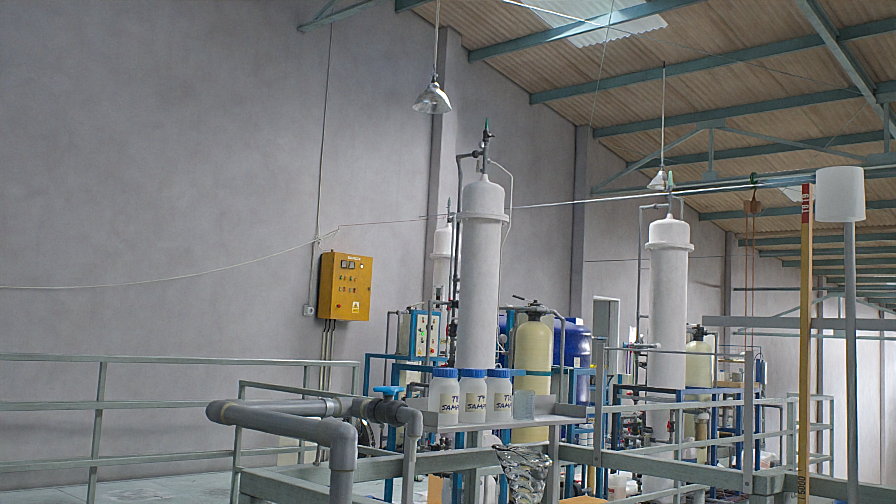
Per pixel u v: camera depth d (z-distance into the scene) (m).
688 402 6.003
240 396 5.799
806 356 1.701
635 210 12.659
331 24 8.299
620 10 8.387
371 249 8.581
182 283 6.969
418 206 9.126
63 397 6.202
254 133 7.565
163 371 6.810
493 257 5.120
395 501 5.897
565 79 10.166
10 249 5.965
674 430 6.359
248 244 7.471
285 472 1.450
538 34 9.122
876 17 7.774
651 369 6.641
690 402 6.015
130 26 6.713
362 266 8.107
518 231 10.453
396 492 6.658
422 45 9.276
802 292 1.726
